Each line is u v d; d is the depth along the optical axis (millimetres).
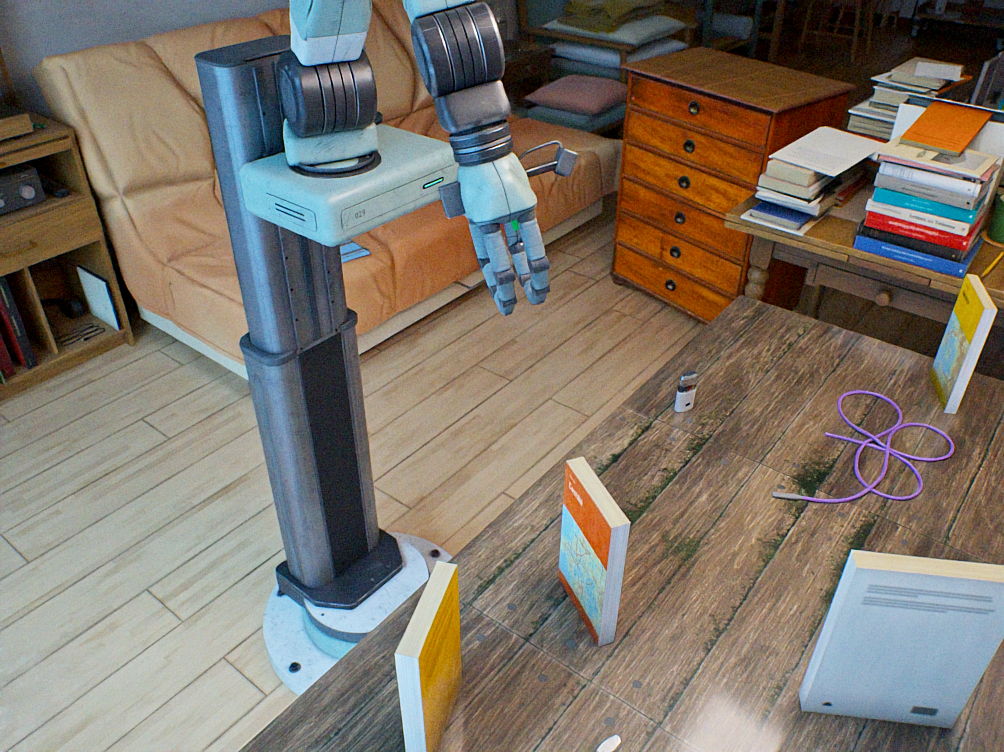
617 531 882
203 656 1812
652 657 980
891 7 7160
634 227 3027
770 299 2885
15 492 2242
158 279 2595
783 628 1015
